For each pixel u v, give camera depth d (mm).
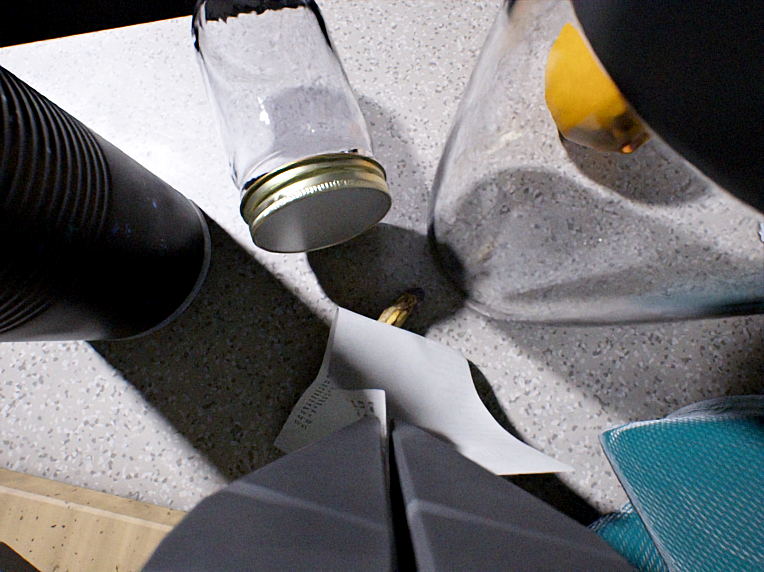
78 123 124
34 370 181
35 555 150
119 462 173
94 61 218
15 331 116
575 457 176
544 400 181
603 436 132
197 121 210
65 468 172
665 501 116
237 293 190
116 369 182
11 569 144
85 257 116
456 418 130
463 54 222
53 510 153
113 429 176
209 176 203
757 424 99
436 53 221
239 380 181
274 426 177
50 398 179
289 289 191
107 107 211
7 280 97
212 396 180
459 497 50
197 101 213
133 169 143
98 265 122
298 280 192
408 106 214
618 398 182
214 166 205
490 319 189
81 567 149
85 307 128
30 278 102
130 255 134
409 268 194
